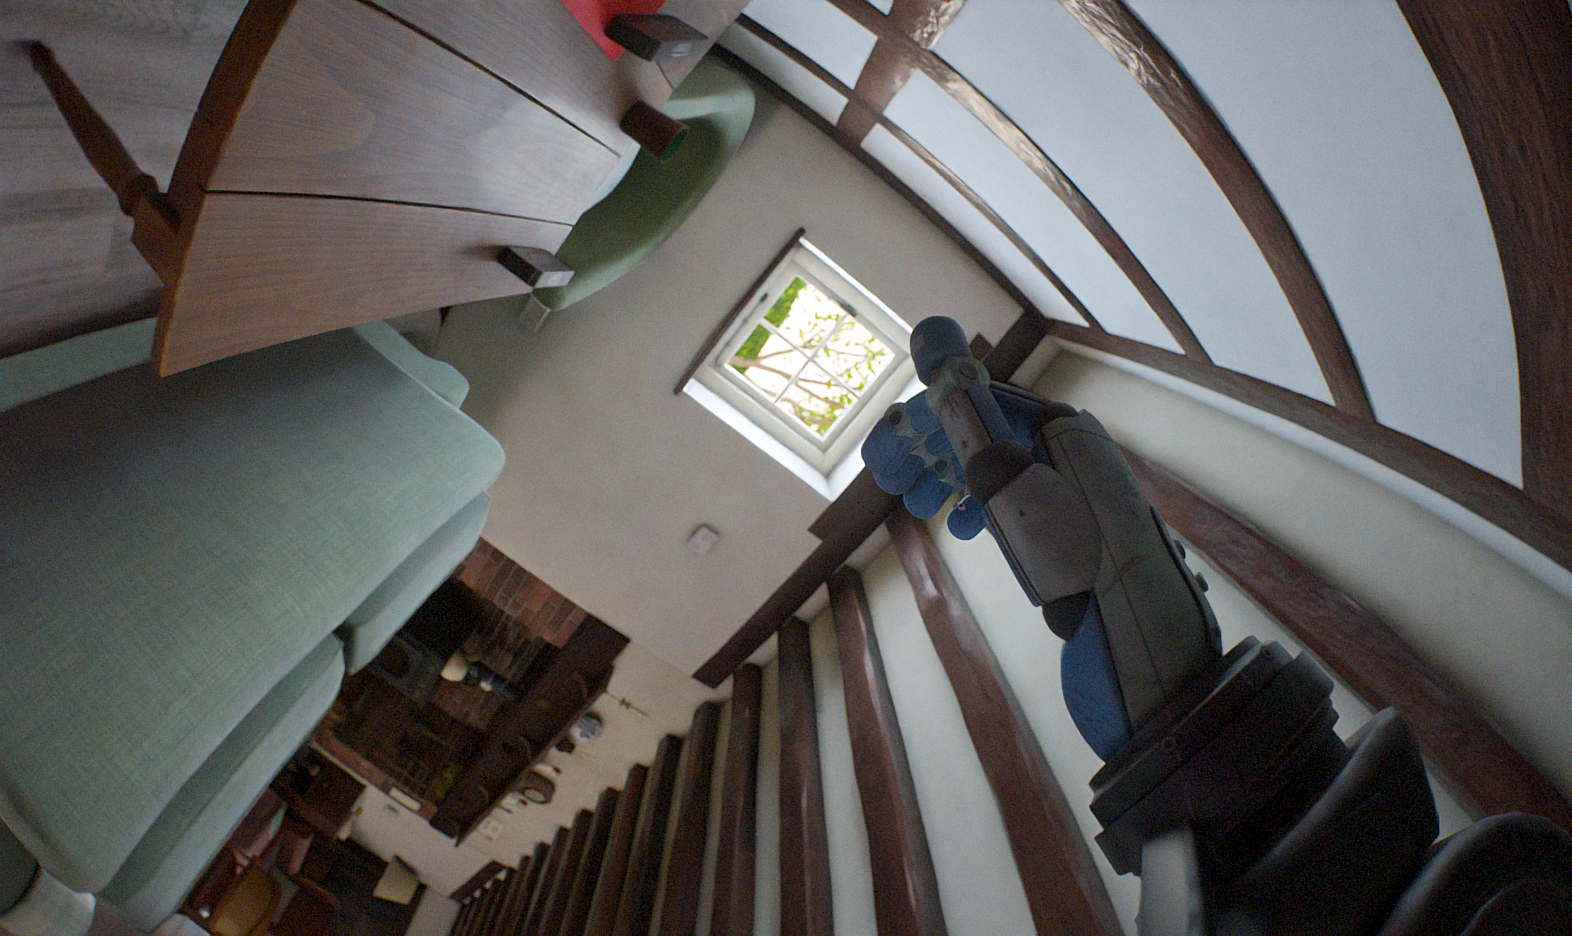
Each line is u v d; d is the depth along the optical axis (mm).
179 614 401
